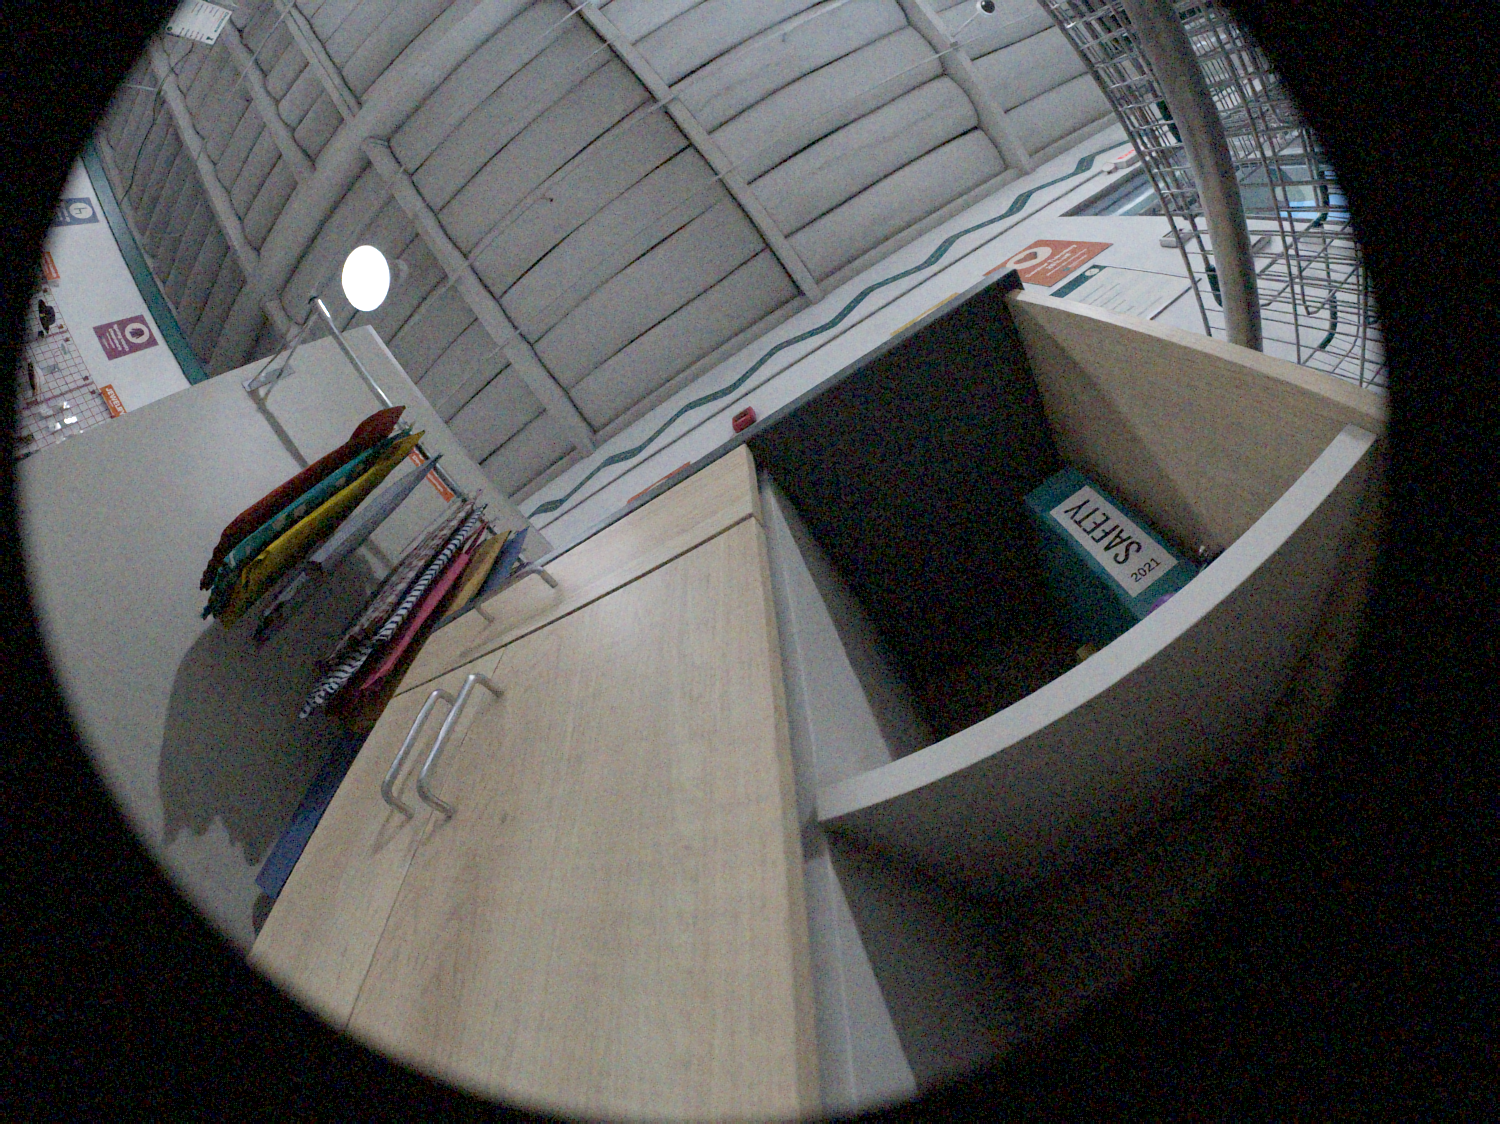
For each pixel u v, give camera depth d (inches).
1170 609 4.98
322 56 113.13
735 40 118.58
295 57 113.96
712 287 154.57
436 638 25.16
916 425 19.79
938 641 25.37
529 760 10.57
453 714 12.31
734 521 15.21
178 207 139.28
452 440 73.55
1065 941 9.13
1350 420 3.51
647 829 6.94
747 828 6.02
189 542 27.35
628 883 5.97
